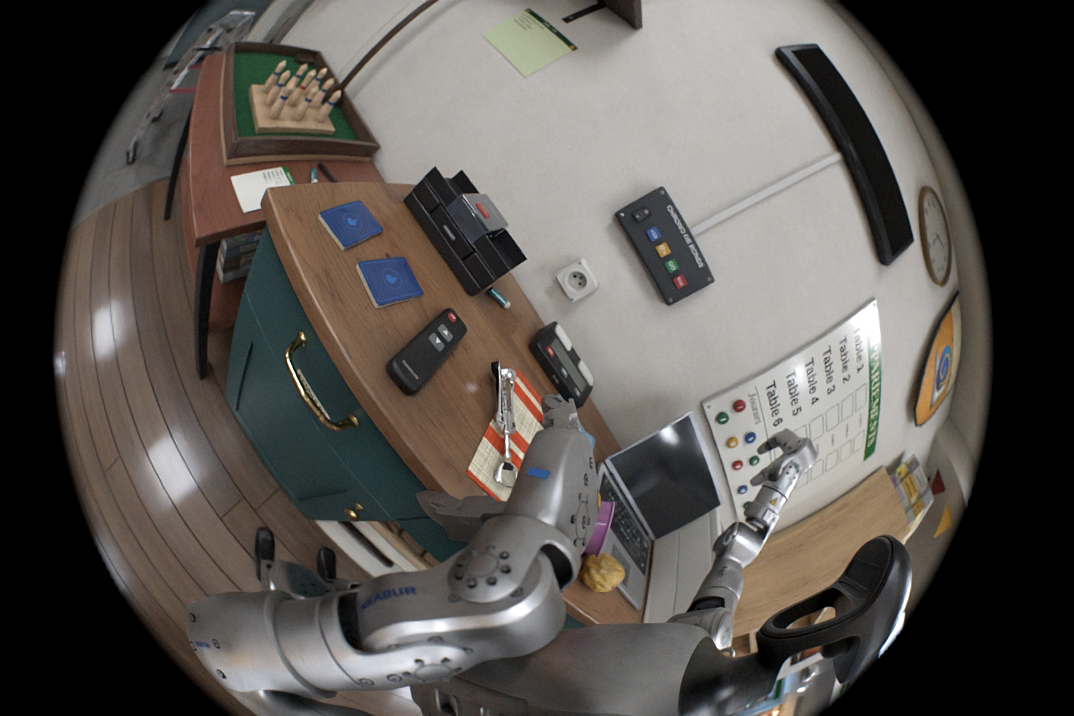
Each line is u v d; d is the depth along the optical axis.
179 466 0.429
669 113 0.463
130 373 0.319
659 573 0.587
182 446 0.469
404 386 0.318
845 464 0.546
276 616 0.064
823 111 0.262
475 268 0.493
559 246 0.657
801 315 0.516
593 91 0.492
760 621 0.455
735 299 0.570
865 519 0.401
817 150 0.344
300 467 0.541
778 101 0.336
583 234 0.631
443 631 0.083
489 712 0.098
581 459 0.186
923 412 0.295
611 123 0.514
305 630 0.063
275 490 0.724
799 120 0.332
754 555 0.283
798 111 0.320
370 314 0.332
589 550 0.369
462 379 0.417
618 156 0.541
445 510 0.188
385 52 0.543
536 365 0.603
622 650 0.137
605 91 0.484
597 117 0.517
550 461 0.176
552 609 0.101
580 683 0.102
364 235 0.360
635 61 0.427
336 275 0.308
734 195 0.488
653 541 0.710
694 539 0.616
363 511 0.475
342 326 0.293
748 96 0.368
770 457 0.646
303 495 0.630
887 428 0.446
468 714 0.100
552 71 0.493
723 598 0.224
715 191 0.501
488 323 0.531
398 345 0.350
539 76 0.506
